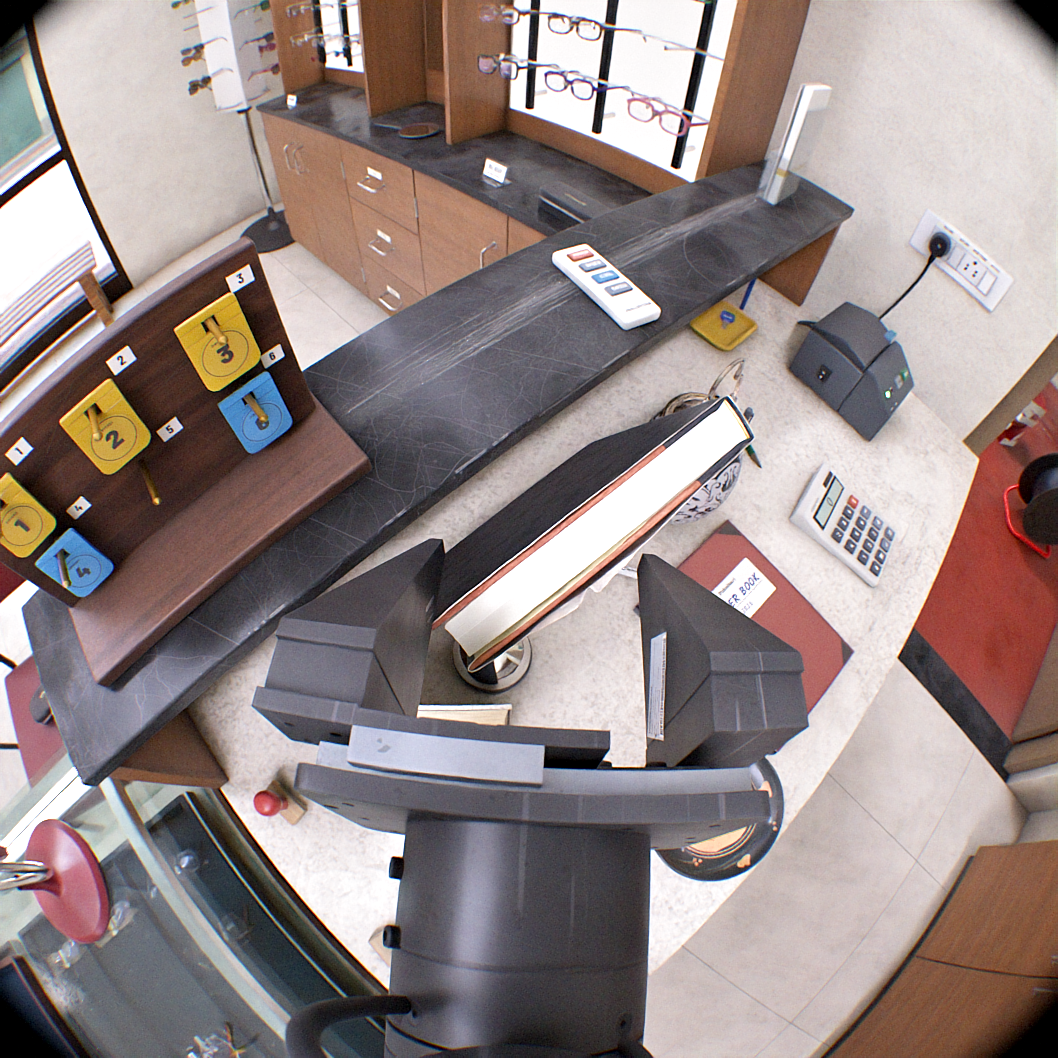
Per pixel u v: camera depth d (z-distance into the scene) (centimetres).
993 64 31.4
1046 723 103.7
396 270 149.3
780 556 63.3
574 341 45.2
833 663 55.2
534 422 41.6
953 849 104.0
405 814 10.1
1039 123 32.3
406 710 15.3
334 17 116.7
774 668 11.6
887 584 62.1
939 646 135.6
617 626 58.5
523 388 42.4
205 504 34.5
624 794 10.1
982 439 81.7
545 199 91.0
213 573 32.2
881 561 61.7
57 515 24.7
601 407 72.6
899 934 93.1
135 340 22.8
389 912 42.8
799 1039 79.9
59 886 25.6
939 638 136.9
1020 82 29.7
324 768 9.6
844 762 119.9
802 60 57.9
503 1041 6.6
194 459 32.2
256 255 25.5
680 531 64.3
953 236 60.0
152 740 37.9
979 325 66.6
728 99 58.6
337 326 183.8
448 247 121.0
